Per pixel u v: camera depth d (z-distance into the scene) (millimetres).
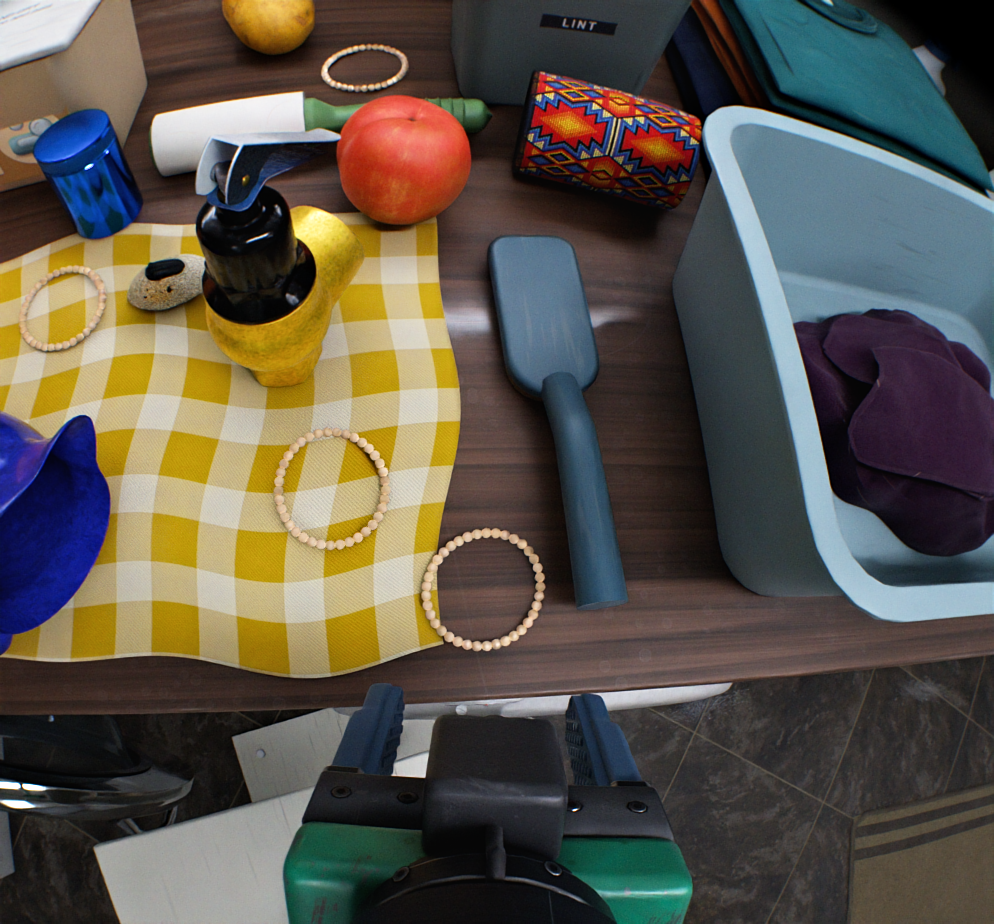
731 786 1365
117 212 343
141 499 344
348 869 113
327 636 343
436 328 366
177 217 366
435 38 400
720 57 367
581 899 101
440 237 376
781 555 288
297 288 271
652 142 322
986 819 1406
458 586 352
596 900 104
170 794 767
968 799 1406
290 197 372
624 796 137
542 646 352
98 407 347
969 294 373
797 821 1368
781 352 241
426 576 344
